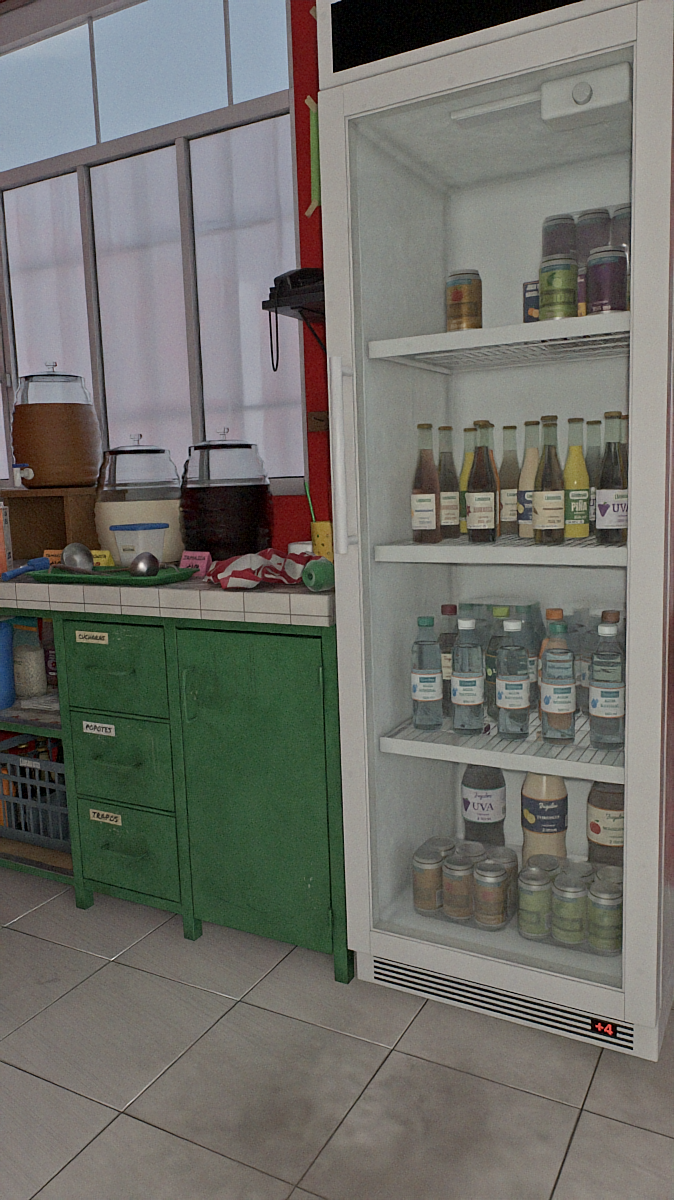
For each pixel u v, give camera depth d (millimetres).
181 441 2570
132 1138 1385
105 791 2041
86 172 2588
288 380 2367
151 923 2060
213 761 1868
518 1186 1266
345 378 1537
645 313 1286
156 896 2015
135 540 2117
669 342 1292
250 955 1906
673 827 1550
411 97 1410
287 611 1693
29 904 2175
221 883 1906
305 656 1718
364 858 1659
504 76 1339
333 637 1682
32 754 2552
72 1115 1441
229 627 1799
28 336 2807
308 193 2174
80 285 2673
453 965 1598
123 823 2027
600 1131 1366
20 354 2835
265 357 2391
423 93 1400
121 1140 1382
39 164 2653
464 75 1364
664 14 1220
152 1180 1300
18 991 1801
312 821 1766
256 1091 1481
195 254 2452
